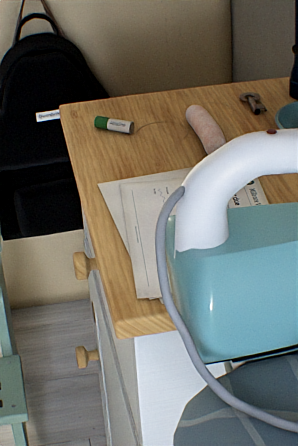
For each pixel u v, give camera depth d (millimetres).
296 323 618
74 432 1772
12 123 1733
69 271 2101
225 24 1866
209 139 1021
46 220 1811
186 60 1891
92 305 1268
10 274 2075
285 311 611
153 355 823
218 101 1166
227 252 608
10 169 1783
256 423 562
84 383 1897
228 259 605
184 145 1065
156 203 950
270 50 1628
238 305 602
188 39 1868
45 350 1996
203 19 1852
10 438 1764
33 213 1798
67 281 2113
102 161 1042
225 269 601
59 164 1796
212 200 598
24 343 2020
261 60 1697
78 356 1313
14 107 1725
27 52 1719
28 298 2117
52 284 2110
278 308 609
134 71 1882
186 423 569
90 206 957
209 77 1921
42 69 1716
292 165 597
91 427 1783
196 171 601
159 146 1066
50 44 1731
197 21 1851
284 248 612
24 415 1471
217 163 595
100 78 1876
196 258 604
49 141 1758
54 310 2119
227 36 1881
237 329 607
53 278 2102
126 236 900
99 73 1870
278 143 593
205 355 611
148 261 859
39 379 1914
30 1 1763
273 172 601
